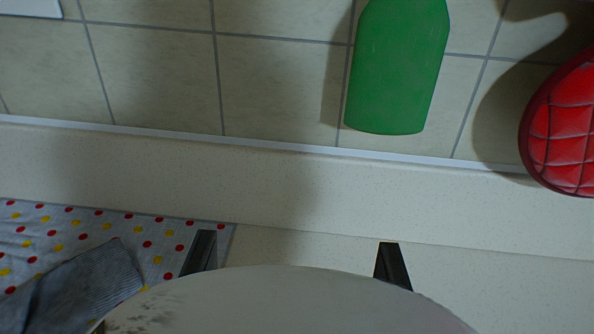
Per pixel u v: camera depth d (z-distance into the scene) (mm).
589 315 364
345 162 357
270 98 335
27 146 381
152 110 354
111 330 56
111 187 406
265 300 54
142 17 301
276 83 326
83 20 307
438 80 311
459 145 347
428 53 238
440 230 400
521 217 379
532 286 385
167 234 408
